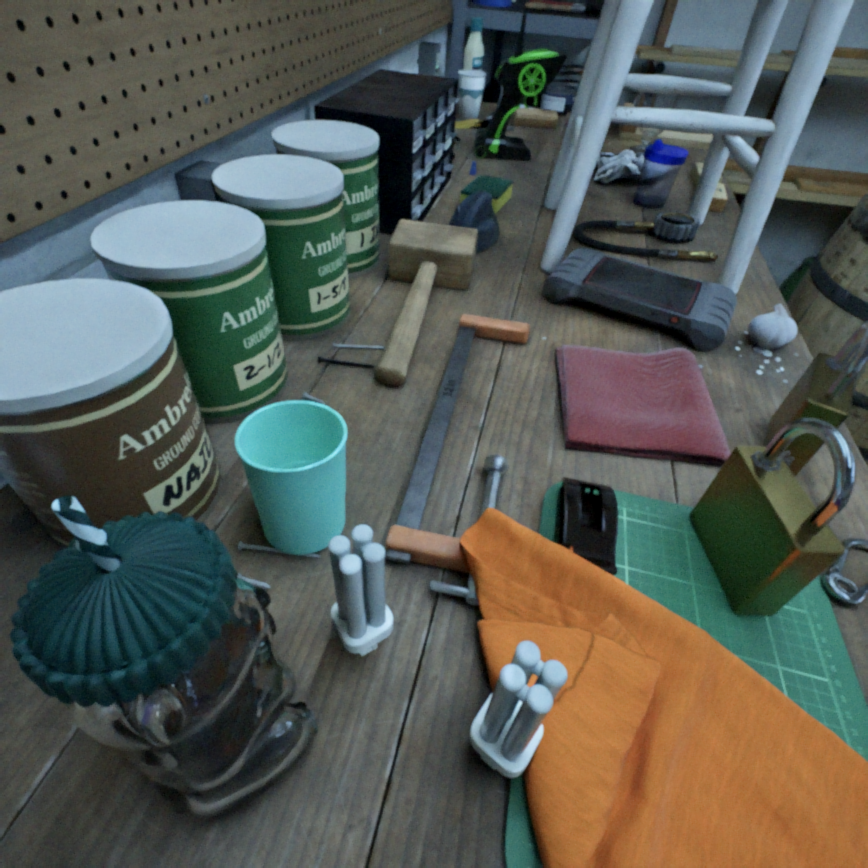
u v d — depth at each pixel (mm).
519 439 509
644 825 269
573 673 330
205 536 221
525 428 521
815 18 562
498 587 360
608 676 331
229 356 455
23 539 398
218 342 442
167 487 369
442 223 879
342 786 296
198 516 410
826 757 315
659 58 1897
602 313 694
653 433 502
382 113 727
